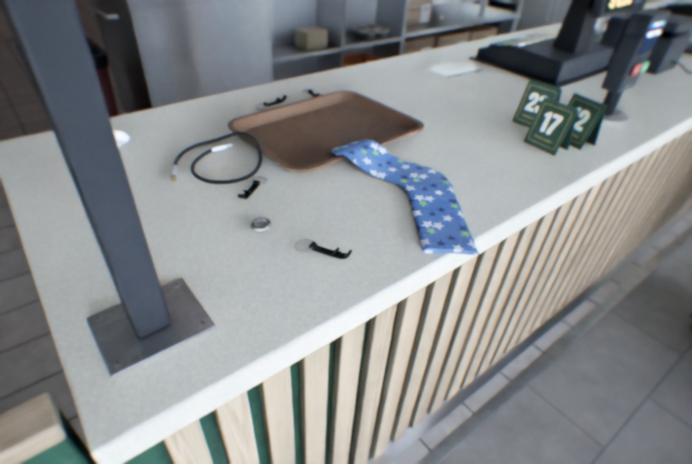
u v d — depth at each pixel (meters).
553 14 4.393
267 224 0.647
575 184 0.789
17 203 0.682
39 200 0.690
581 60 1.221
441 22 3.431
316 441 0.750
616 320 1.752
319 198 0.720
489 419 1.402
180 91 2.259
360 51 3.189
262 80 2.517
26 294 1.755
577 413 1.427
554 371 1.553
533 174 0.807
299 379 0.628
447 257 0.618
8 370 1.481
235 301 0.536
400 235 0.650
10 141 0.843
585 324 1.728
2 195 2.298
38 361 1.512
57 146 0.833
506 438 1.354
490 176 0.796
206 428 0.554
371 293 0.555
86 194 0.360
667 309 1.809
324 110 0.998
